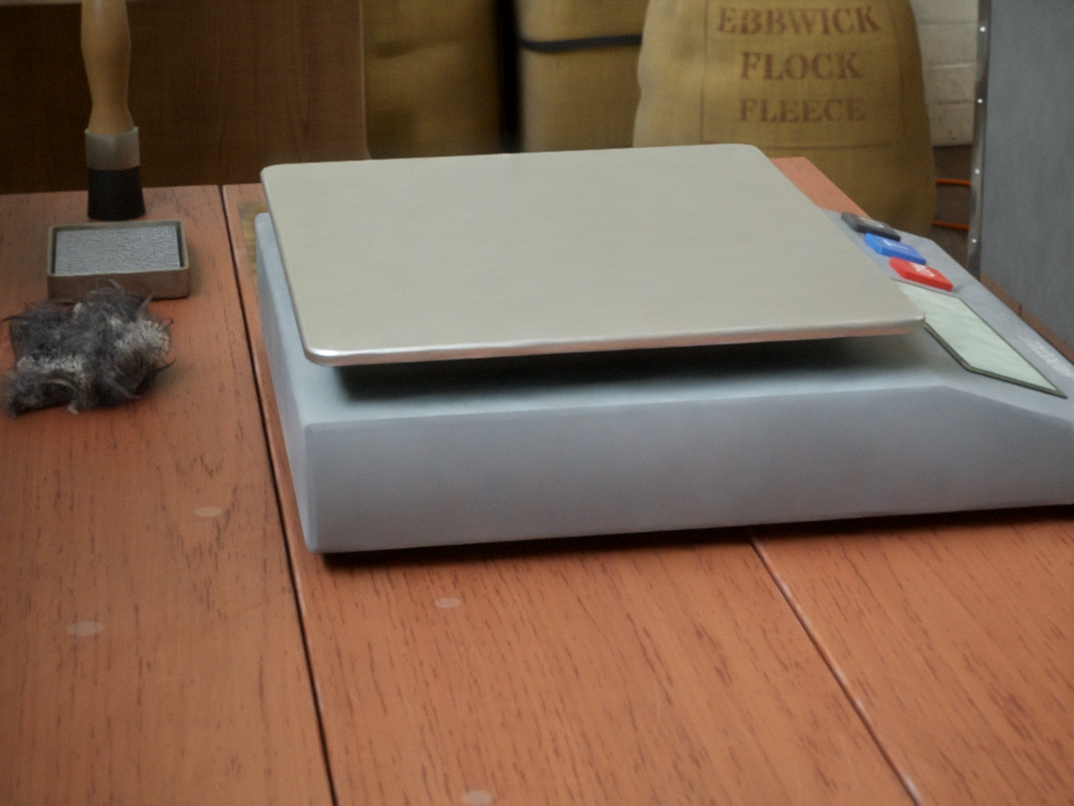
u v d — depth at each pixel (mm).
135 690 917
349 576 1012
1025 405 1035
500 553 1032
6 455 1143
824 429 1022
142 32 2533
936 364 1052
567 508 1016
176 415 1190
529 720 891
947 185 4703
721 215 1170
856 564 1017
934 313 1145
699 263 1098
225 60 2553
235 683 921
